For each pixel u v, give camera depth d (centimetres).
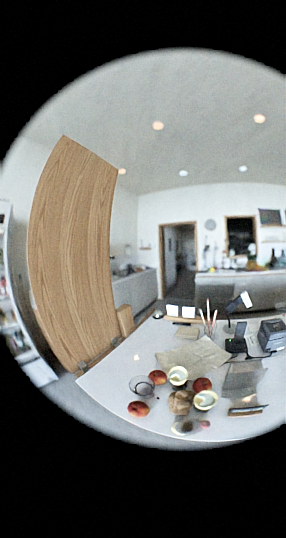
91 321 34.4
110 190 46.6
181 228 782.2
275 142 98.8
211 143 136.2
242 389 17.5
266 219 238.0
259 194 243.2
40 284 16.8
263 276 191.9
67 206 26.8
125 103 50.8
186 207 291.6
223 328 58.9
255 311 200.5
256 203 246.7
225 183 264.8
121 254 262.9
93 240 40.4
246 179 234.0
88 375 17.5
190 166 202.5
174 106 69.0
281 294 179.9
